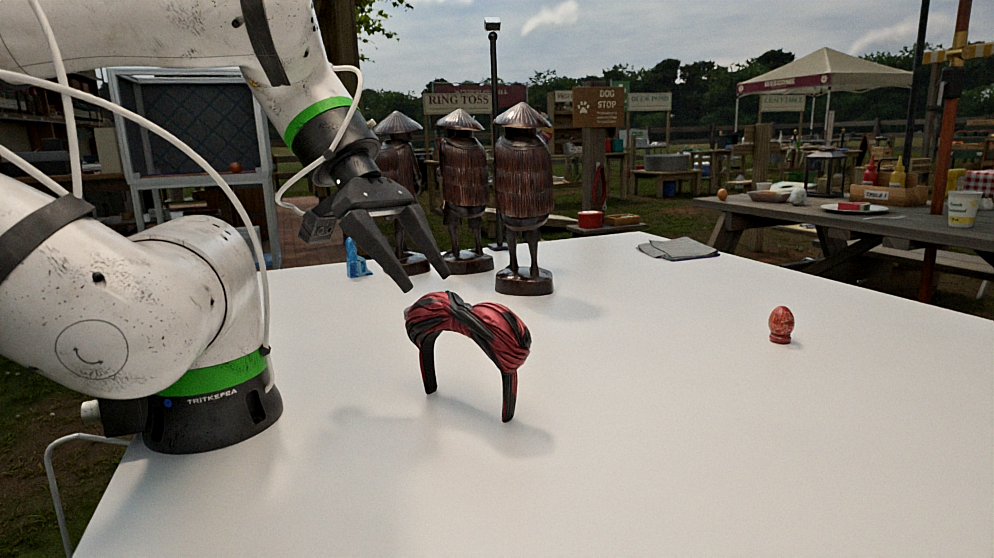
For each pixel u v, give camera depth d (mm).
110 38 560
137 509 533
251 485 564
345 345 940
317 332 1008
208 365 621
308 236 742
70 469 1953
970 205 1783
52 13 540
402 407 717
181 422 624
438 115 10072
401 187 759
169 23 559
